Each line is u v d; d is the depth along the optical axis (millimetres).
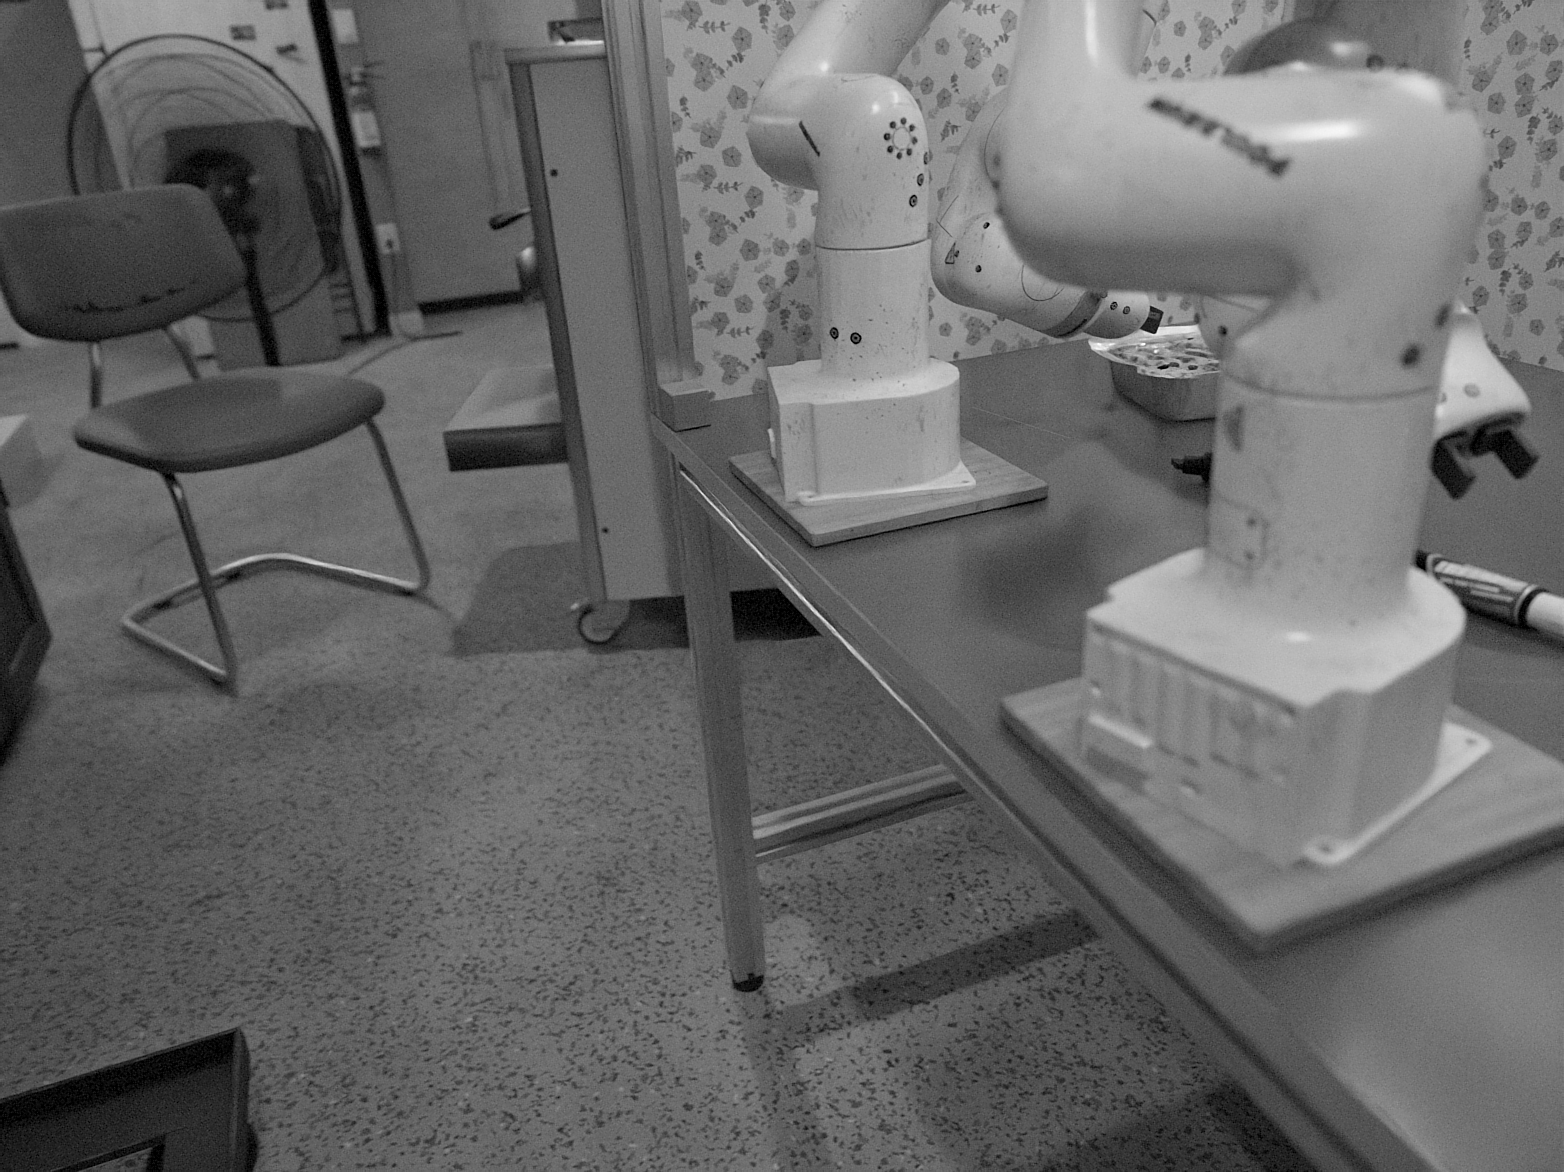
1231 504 471
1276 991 414
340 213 3422
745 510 895
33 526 3073
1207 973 440
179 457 1985
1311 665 448
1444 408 576
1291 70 564
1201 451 929
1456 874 456
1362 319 413
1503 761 509
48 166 5032
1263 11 1217
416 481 3205
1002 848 1610
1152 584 521
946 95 1126
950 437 858
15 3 4791
